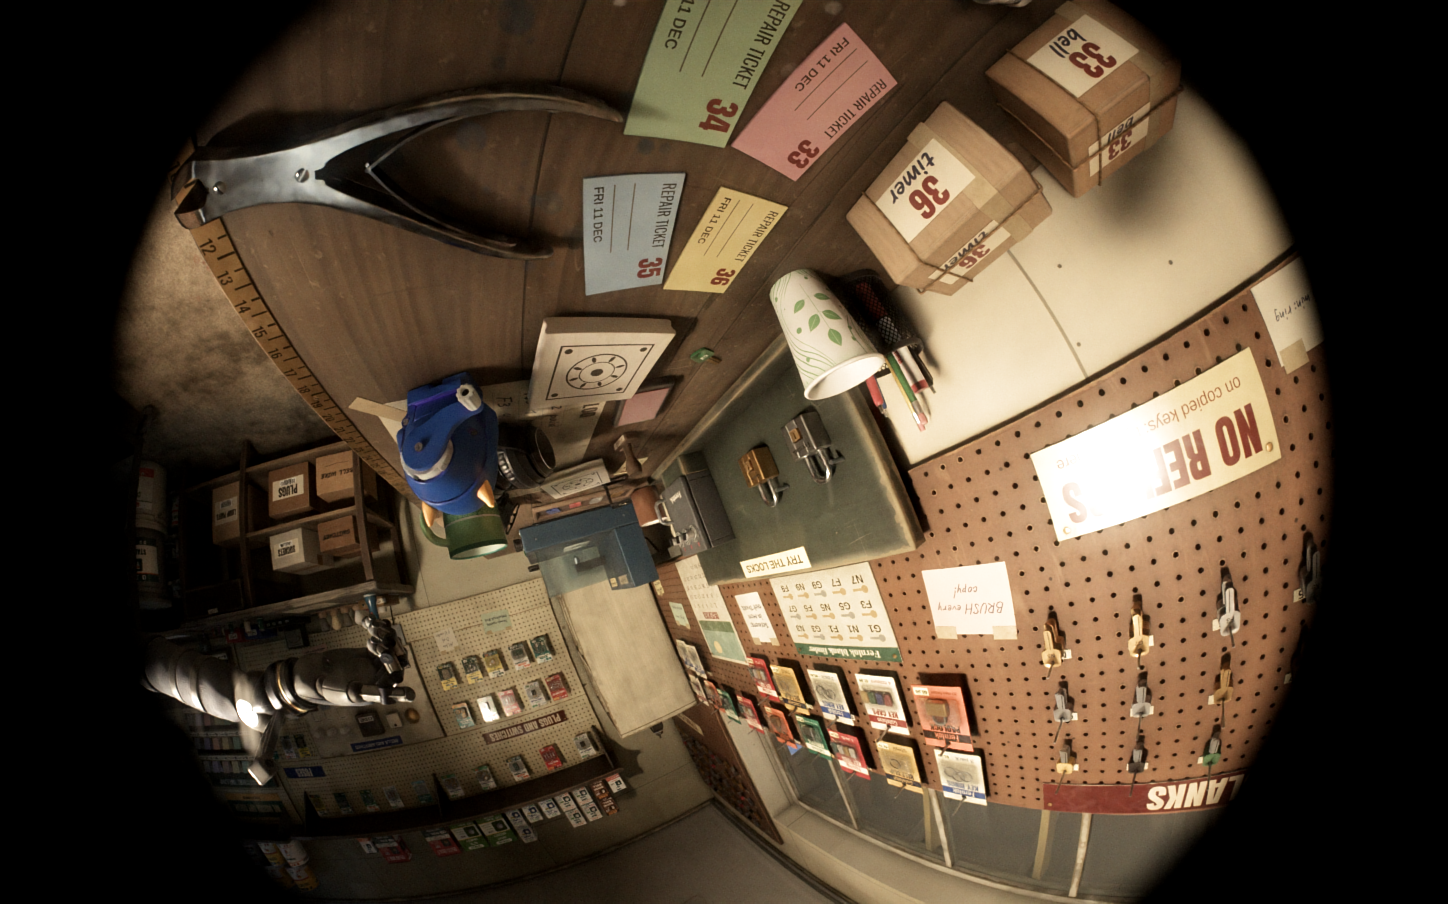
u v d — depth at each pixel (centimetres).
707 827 145.3
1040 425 28.0
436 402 24.1
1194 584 13.6
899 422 44.4
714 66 10.9
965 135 13.9
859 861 67.9
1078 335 23.4
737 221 22.5
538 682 163.0
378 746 102.6
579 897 91.3
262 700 12.2
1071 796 20.3
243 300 8.1
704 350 39.2
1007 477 31.7
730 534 70.1
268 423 91.1
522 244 17.1
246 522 78.7
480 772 122.2
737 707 102.1
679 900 89.1
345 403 20.9
